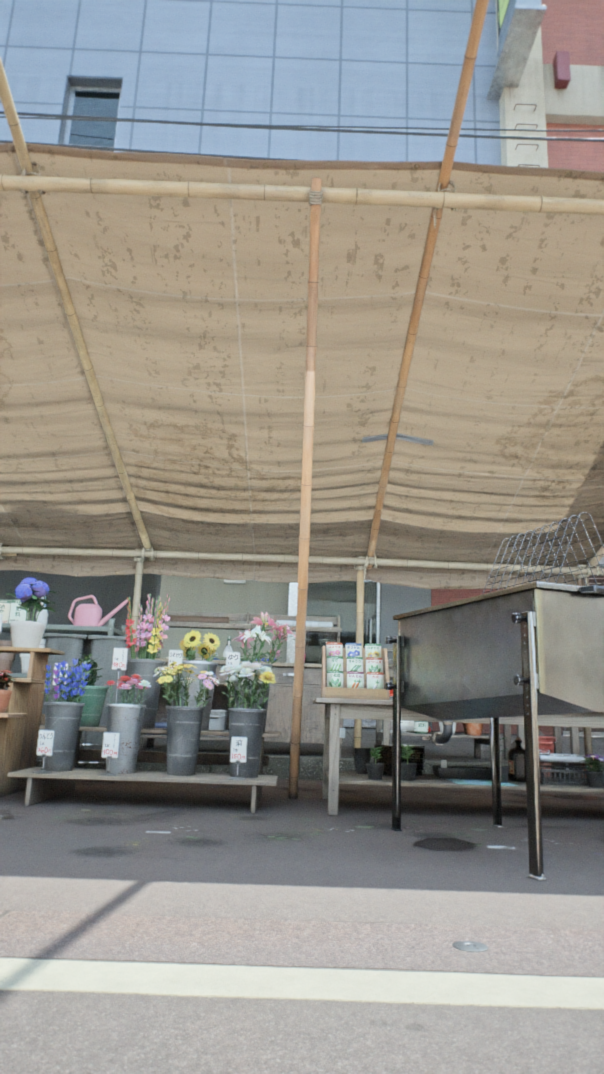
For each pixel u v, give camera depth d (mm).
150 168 3052
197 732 3540
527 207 3043
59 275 3506
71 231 3338
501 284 3480
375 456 4672
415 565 5685
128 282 3527
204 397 4179
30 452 4644
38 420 4389
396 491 5000
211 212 3184
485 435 4389
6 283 3551
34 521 5384
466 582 5849
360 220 3223
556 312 3570
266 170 3036
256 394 4125
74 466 4807
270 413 4258
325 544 5587
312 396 3232
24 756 3840
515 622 2296
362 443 4536
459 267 3435
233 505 5083
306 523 3406
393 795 2991
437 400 4190
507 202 3033
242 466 4686
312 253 3055
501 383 4001
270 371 3985
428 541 5459
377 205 3169
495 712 2728
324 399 4160
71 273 3547
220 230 3252
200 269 3420
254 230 3248
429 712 3068
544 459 4548
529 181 3064
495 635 2514
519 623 2397
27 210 3255
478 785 3396
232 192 3027
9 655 5520
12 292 3601
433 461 4671
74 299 3685
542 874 2127
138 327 3769
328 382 4059
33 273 3522
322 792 3956
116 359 3997
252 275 3440
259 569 5841
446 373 4001
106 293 3611
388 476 4879
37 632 4019
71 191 3048
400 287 3546
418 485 4901
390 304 3628
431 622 2932
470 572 5857
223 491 4941
